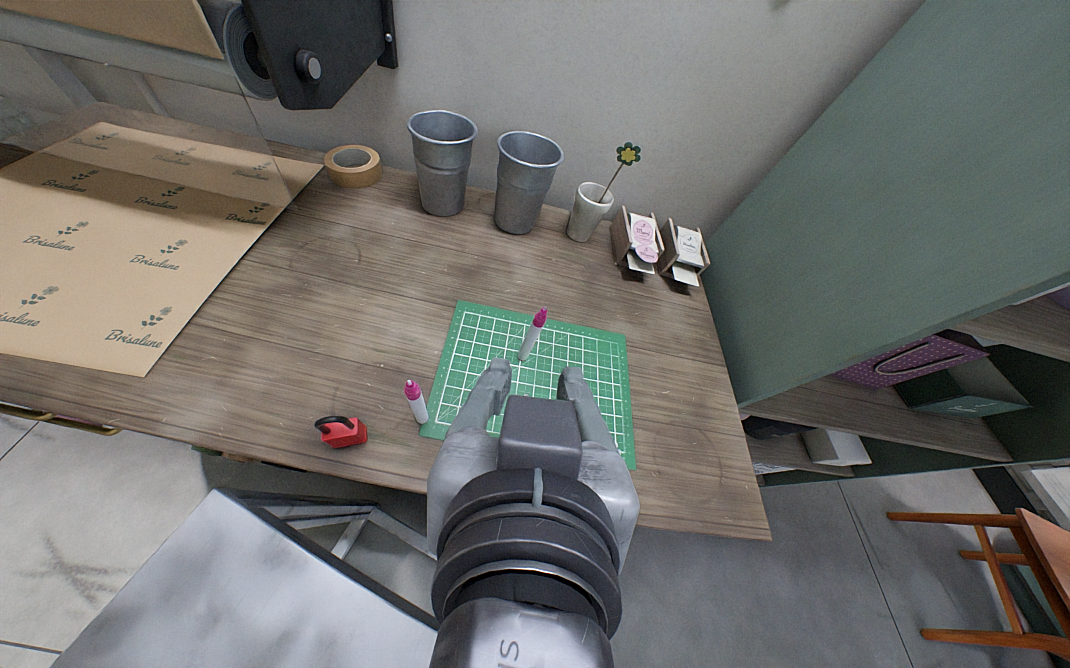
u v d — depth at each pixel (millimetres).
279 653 258
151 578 267
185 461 958
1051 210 241
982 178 286
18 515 792
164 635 248
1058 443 584
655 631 956
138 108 668
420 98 592
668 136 590
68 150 520
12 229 412
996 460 644
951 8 334
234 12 296
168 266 433
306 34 335
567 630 72
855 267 390
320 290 466
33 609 705
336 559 334
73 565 765
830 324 408
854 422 603
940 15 344
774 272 519
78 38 300
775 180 556
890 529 1313
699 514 387
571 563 85
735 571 1103
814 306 436
